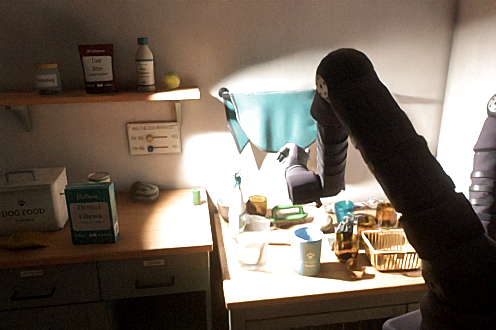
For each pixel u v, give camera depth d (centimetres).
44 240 125.5
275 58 155.8
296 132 153.5
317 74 68.6
